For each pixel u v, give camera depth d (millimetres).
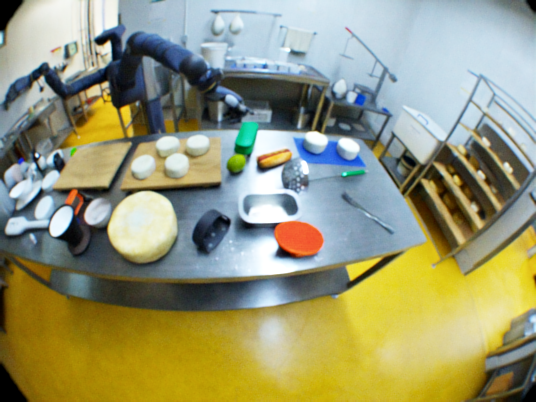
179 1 1268
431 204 2078
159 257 428
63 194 473
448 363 828
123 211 426
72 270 339
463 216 1495
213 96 476
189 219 532
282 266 488
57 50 1072
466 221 1453
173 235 453
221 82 2259
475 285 1378
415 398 673
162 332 925
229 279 458
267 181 677
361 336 1086
